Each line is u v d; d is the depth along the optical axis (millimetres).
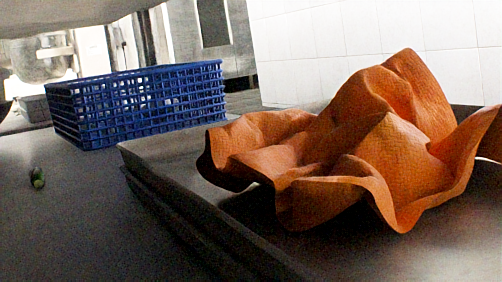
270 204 405
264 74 2617
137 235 463
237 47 3506
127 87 980
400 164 340
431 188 345
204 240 344
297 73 2332
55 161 903
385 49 1784
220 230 326
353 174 320
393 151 343
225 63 3477
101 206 575
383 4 1753
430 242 291
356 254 291
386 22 1755
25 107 1639
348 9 1927
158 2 1404
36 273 407
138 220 506
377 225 327
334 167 345
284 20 2353
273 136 442
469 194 355
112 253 428
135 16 3940
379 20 1785
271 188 447
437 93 442
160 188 462
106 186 665
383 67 426
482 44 1419
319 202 296
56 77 3457
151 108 1004
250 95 3290
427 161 343
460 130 382
